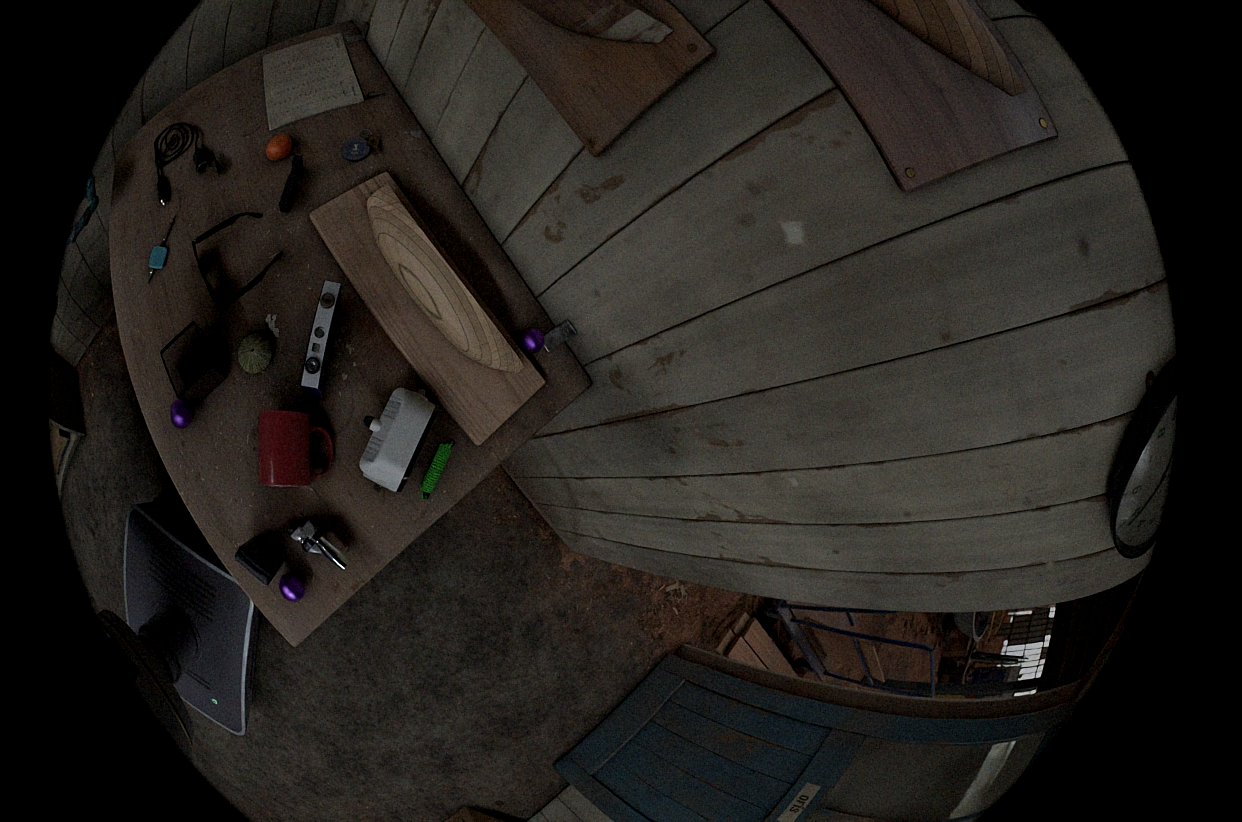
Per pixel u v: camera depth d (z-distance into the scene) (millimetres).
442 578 1312
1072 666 571
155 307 339
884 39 198
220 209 421
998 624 6060
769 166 368
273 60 450
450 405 618
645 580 1795
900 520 498
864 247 353
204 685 480
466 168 666
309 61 508
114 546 481
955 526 429
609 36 340
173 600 526
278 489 452
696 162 418
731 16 280
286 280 499
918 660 4388
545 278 713
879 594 606
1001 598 401
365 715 984
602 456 954
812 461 559
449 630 1275
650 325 618
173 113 296
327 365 511
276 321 485
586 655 1553
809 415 520
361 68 590
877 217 325
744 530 767
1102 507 214
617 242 563
